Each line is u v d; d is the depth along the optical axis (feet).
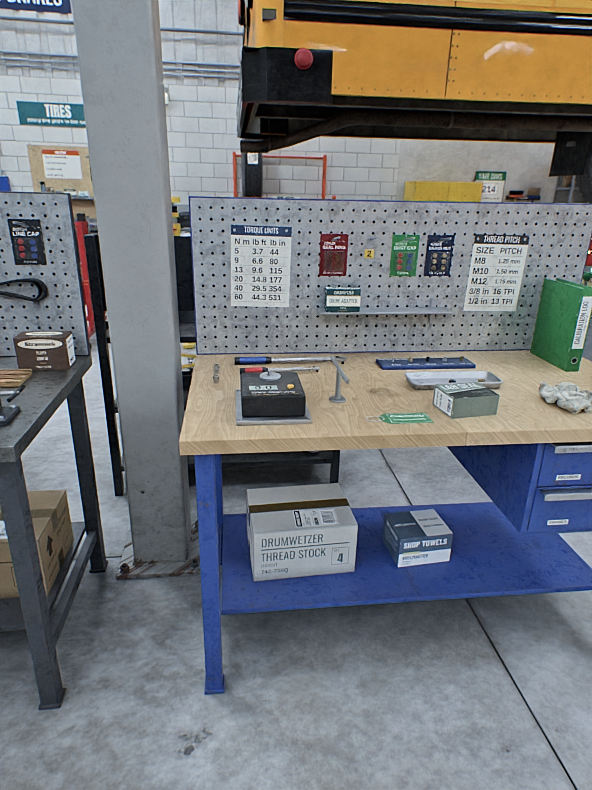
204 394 5.214
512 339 6.866
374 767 4.812
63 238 5.807
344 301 6.159
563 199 29.469
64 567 6.140
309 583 5.969
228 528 6.901
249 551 6.438
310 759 4.865
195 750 4.920
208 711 5.283
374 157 27.538
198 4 24.390
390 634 6.242
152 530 7.013
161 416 6.447
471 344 6.825
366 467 10.000
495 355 6.700
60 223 5.750
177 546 7.149
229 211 5.903
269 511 6.129
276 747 4.960
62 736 5.025
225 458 9.106
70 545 6.484
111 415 8.365
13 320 6.059
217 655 5.309
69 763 4.796
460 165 28.177
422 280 6.444
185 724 5.152
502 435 4.572
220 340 6.421
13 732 5.056
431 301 6.530
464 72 9.856
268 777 4.711
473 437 4.546
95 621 6.336
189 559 7.279
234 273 6.150
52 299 6.025
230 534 6.782
